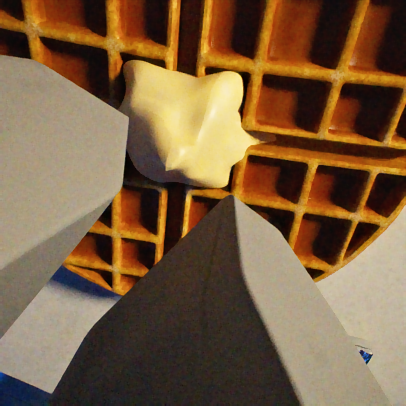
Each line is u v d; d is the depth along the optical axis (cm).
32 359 22.7
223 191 14.4
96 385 6.4
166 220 15.9
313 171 13.4
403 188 13.6
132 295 8.2
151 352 5.3
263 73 12.1
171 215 15.8
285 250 6.0
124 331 6.9
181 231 15.4
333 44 12.0
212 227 6.3
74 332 21.4
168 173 12.4
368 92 12.6
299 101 12.9
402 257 16.6
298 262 6.0
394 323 18.4
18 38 13.1
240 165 13.7
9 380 150.8
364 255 16.8
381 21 11.7
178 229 16.1
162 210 15.1
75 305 20.4
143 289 7.7
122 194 15.2
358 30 11.3
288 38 12.1
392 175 13.7
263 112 13.2
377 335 18.8
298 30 11.9
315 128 13.0
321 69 11.9
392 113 12.3
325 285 17.8
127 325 7.0
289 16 11.8
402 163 13.5
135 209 15.7
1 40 13.3
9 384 151.9
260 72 12.1
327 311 5.2
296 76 12.0
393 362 19.5
